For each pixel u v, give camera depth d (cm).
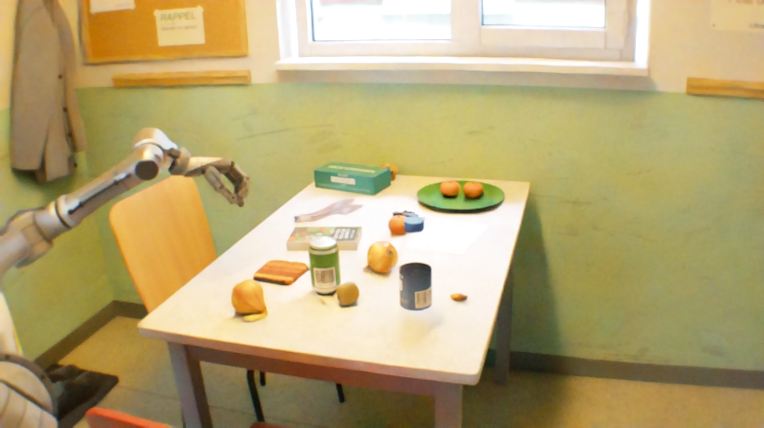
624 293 215.3
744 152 187.8
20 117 213.5
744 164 189.0
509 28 199.5
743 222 195.3
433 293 138.7
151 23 227.0
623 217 206.3
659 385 221.2
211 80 228.2
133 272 177.2
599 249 212.4
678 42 182.5
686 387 218.5
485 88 204.1
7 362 65.4
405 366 113.4
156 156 131.3
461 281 143.5
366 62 205.6
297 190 235.8
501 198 187.8
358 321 128.6
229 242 252.4
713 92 183.3
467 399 221.4
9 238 118.2
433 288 140.9
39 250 128.5
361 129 220.6
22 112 213.6
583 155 202.9
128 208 178.7
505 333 220.8
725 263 201.6
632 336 219.9
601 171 203.1
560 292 221.7
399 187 207.4
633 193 202.6
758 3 171.2
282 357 120.3
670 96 188.7
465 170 215.7
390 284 143.5
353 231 167.3
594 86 194.4
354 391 228.4
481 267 149.9
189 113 236.9
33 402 64.2
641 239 207.1
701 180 194.8
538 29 197.1
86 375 228.1
